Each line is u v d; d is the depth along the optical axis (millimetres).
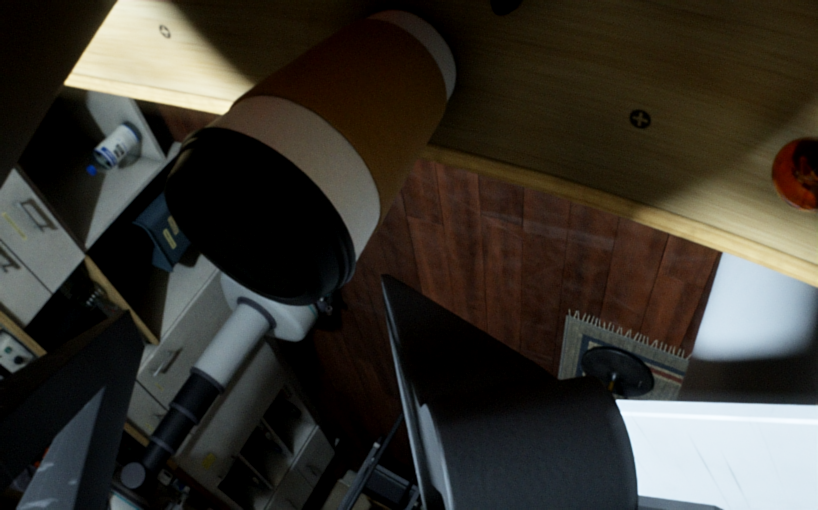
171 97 299
